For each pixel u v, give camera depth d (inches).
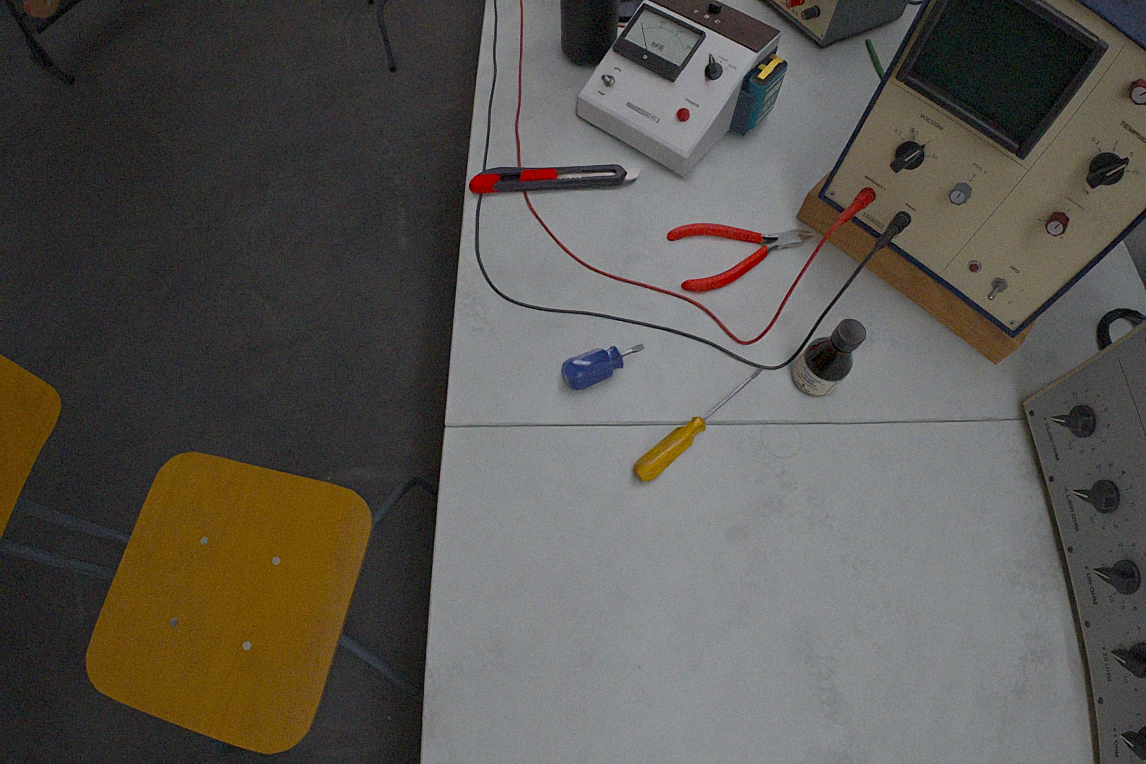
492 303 22.87
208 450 57.38
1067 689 16.91
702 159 26.06
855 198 20.40
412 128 75.84
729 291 23.14
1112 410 16.58
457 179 72.10
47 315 64.12
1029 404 20.37
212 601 31.45
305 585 31.98
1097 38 12.83
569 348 22.06
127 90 80.71
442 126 75.97
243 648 30.41
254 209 70.30
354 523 33.54
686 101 24.38
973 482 19.90
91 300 64.93
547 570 18.71
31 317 64.02
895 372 21.69
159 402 59.52
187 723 28.60
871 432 20.69
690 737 16.70
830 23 27.83
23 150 76.27
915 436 20.63
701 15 24.53
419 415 59.08
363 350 62.14
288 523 33.32
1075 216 16.07
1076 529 17.94
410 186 71.64
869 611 18.15
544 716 16.95
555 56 28.99
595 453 20.34
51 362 61.48
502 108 27.38
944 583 18.47
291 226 69.12
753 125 25.79
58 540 53.18
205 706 29.05
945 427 20.77
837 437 20.61
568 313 22.70
